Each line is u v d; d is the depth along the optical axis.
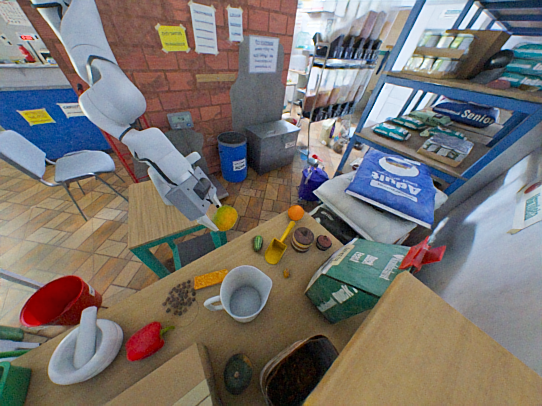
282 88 2.271
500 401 0.129
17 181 2.030
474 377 0.138
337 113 2.608
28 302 0.981
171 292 0.544
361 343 0.148
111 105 0.286
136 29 1.230
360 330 0.160
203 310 0.520
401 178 0.794
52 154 2.217
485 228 0.649
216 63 1.651
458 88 0.869
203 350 0.410
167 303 0.527
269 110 2.365
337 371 0.134
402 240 1.188
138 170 1.826
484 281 0.428
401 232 0.706
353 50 2.005
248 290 0.568
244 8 1.521
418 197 0.702
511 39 2.383
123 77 0.296
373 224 0.749
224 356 0.450
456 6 2.608
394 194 0.714
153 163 0.341
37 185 2.008
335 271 0.429
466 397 0.129
